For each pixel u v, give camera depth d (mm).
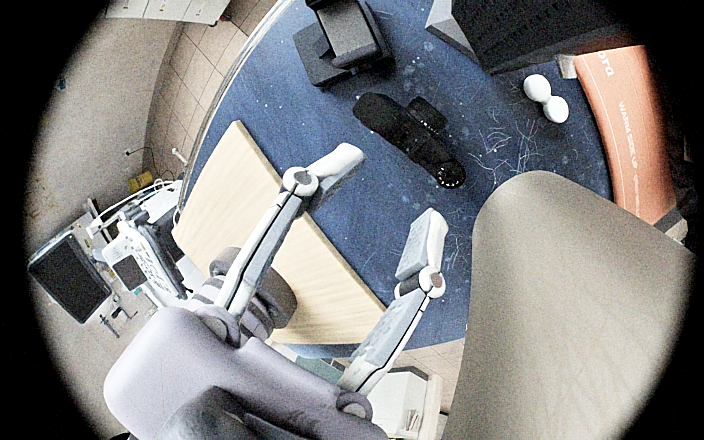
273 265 360
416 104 156
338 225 294
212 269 364
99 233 968
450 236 258
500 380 74
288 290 375
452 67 155
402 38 151
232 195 298
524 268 110
